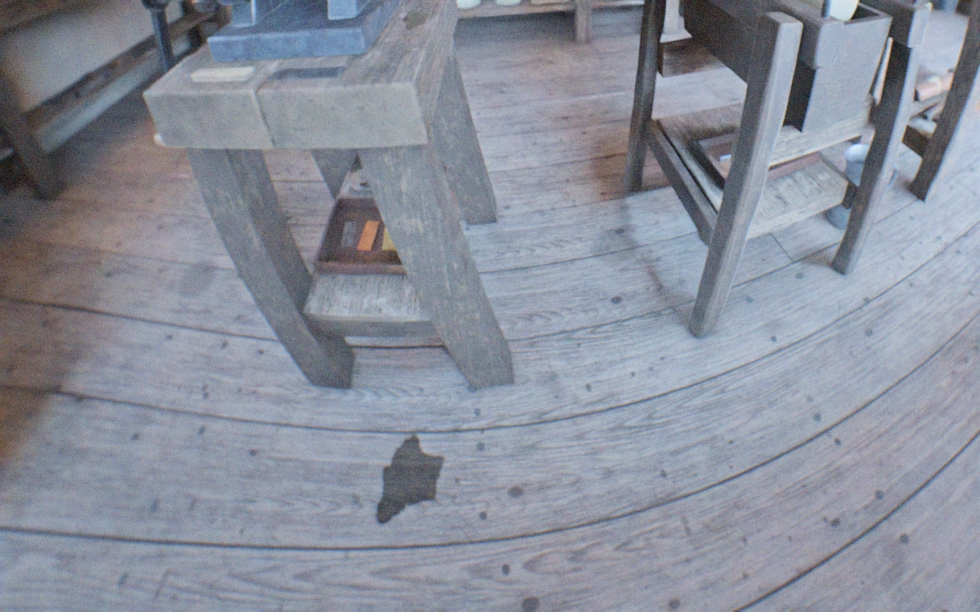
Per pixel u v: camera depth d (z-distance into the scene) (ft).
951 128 3.181
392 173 1.531
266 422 1.178
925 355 1.868
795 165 2.815
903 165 4.068
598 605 0.689
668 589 0.760
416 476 1.205
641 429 1.709
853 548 0.809
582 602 0.698
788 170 2.804
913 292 2.447
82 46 3.101
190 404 1.025
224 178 1.267
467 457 1.404
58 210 1.670
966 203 3.279
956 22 8.791
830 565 0.758
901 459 1.206
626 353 2.274
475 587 0.703
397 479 1.153
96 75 3.081
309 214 3.083
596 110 5.441
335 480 1.022
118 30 3.968
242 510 0.670
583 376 2.082
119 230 1.899
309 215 3.070
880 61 4.130
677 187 2.965
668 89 6.016
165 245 2.040
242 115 1.195
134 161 2.797
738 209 1.996
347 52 1.553
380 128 1.402
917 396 1.583
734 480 1.329
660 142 3.315
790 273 2.893
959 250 2.726
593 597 0.723
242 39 1.367
